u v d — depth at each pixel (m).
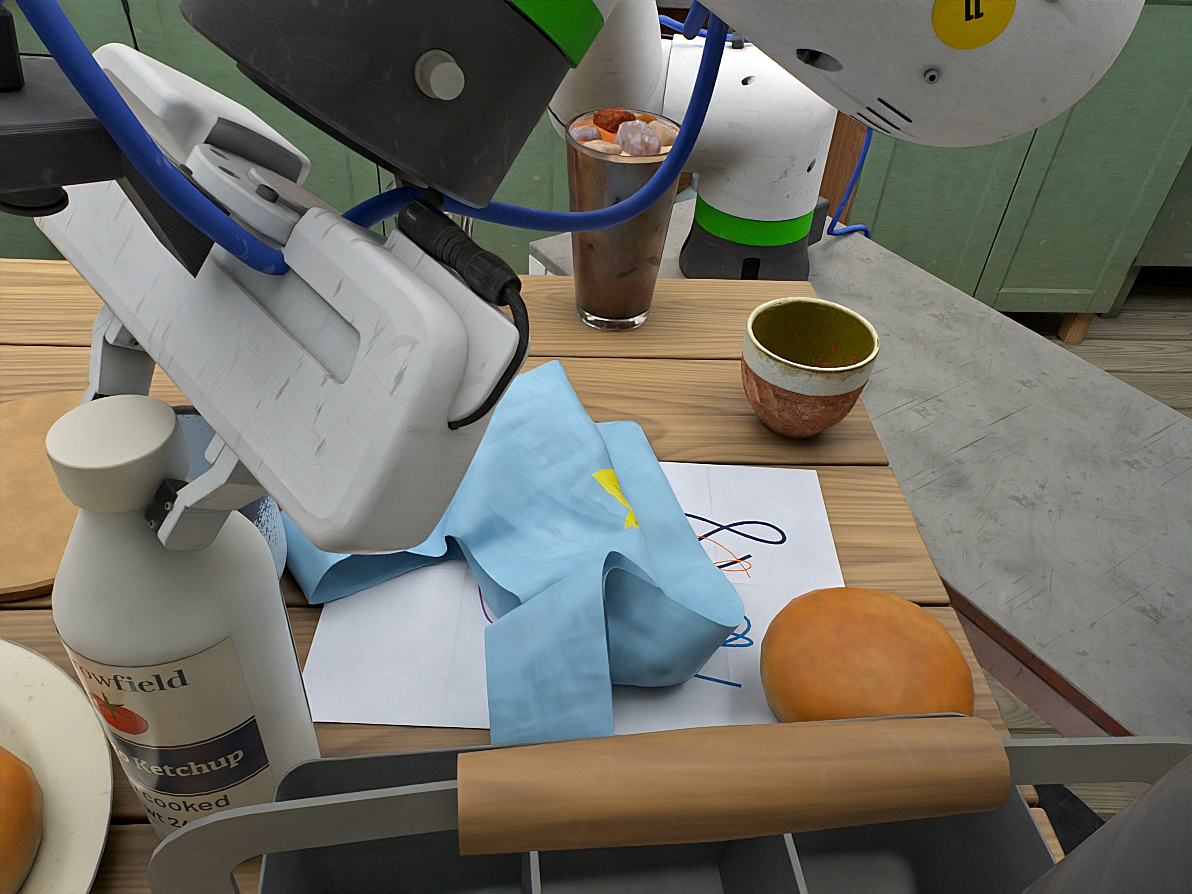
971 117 0.277
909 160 2.020
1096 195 2.098
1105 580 0.774
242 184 0.271
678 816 0.214
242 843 0.217
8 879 0.370
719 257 1.066
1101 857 0.151
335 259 0.259
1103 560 0.791
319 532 0.252
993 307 2.270
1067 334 2.374
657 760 0.217
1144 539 0.814
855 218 2.097
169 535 0.296
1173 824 0.140
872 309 1.080
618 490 0.554
